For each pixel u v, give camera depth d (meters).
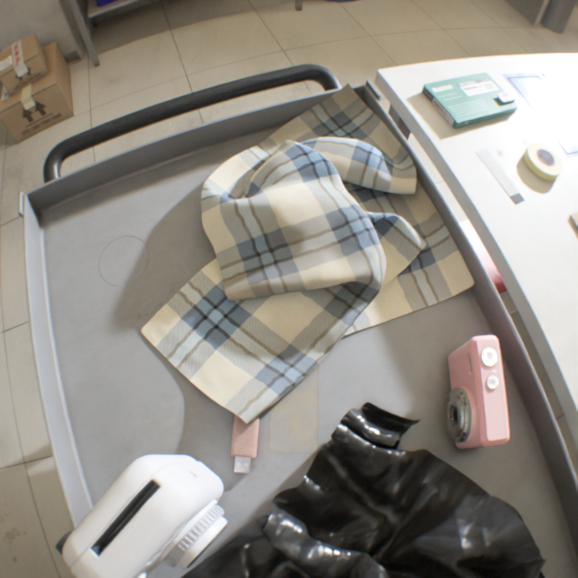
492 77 0.512
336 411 0.332
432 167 1.432
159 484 0.201
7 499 0.972
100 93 1.620
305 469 0.313
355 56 1.685
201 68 1.656
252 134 0.444
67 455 0.298
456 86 0.480
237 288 0.355
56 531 0.949
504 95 0.472
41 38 1.500
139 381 0.341
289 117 0.440
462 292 0.372
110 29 1.848
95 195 0.417
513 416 0.325
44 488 0.999
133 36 1.799
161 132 1.503
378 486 0.287
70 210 0.410
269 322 0.356
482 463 0.310
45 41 1.526
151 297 0.371
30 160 1.478
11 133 1.456
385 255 0.382
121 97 1.601
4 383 1.121
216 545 0.288
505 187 0.431
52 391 0.318
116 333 0.357
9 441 1.048
